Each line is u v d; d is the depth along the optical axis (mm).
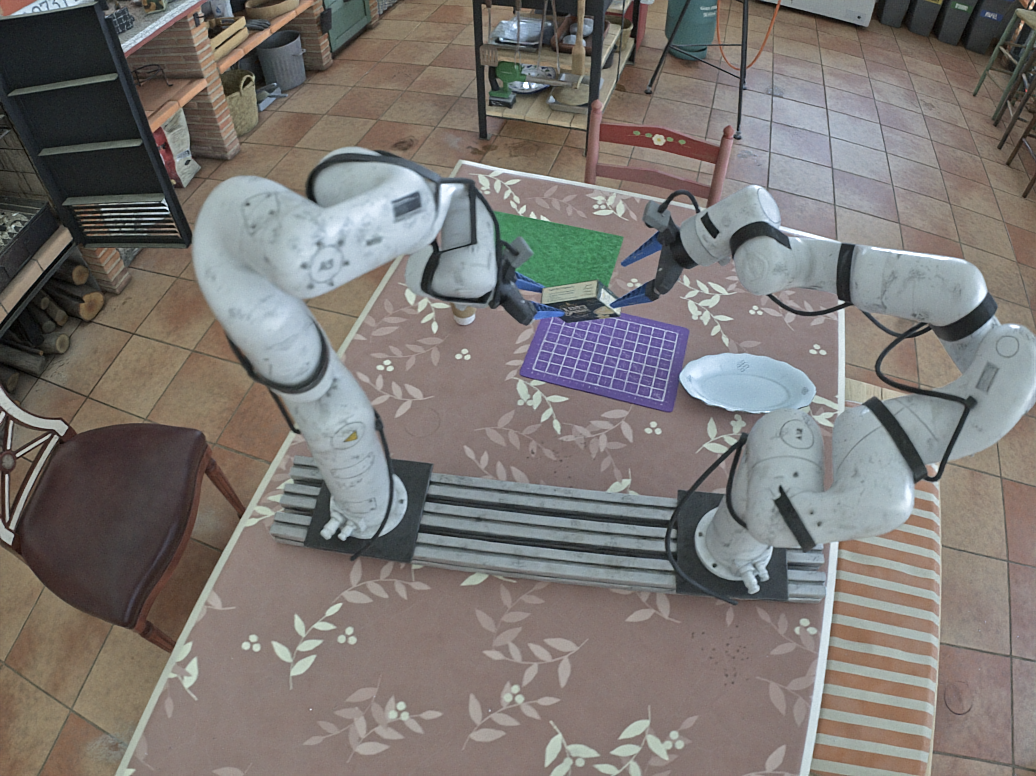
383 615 1017
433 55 3715
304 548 1084
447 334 1362
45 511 1355
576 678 955
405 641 992
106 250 2401
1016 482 1953
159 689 921
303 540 1053
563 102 2937
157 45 2606
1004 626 1658
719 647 976
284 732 901
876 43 4062
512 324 1376
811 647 960
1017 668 1576
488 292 1000
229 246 610
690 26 3469
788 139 3153
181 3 2305
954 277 681
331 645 986
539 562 1021
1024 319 2414
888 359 2280
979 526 1863
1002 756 1434
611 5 2946
